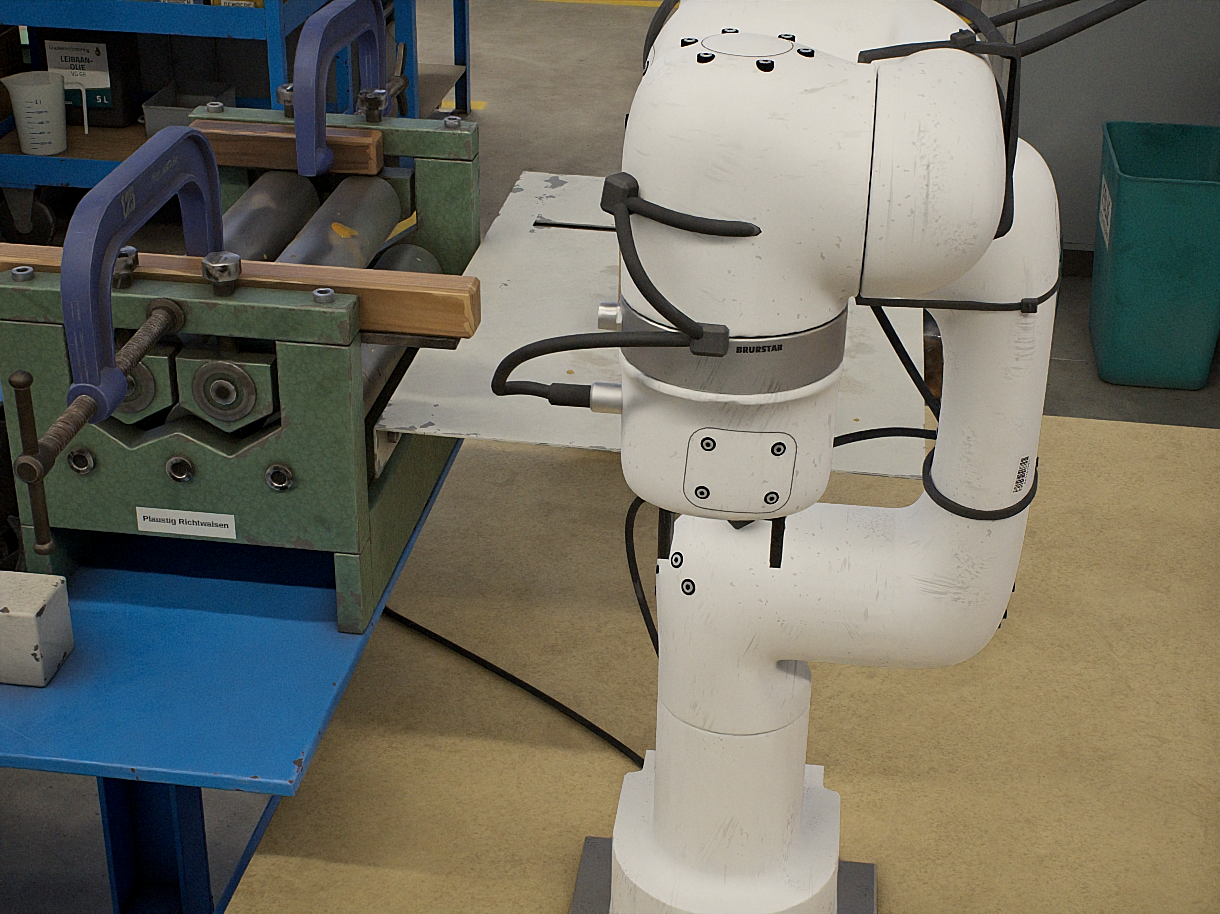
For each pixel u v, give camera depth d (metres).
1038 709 1.296
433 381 1.160
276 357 1.070
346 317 1.038
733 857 0.981
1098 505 1.563
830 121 0.578
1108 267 3.330
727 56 0.587
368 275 1.066
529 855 1.147
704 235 0.590
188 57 4.376
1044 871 1.142
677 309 0.591
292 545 1.110
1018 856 1.154
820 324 0.613
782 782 0.970
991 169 0.585
